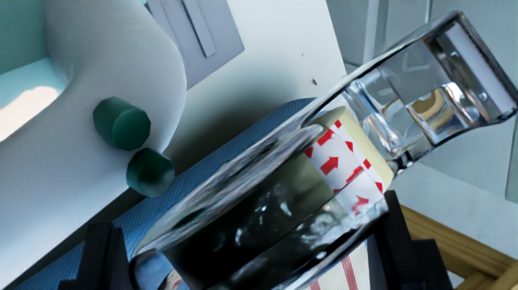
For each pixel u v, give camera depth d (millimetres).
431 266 211
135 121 254
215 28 441
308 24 477
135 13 296
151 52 279
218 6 439
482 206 1980
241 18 453
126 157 263
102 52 277
